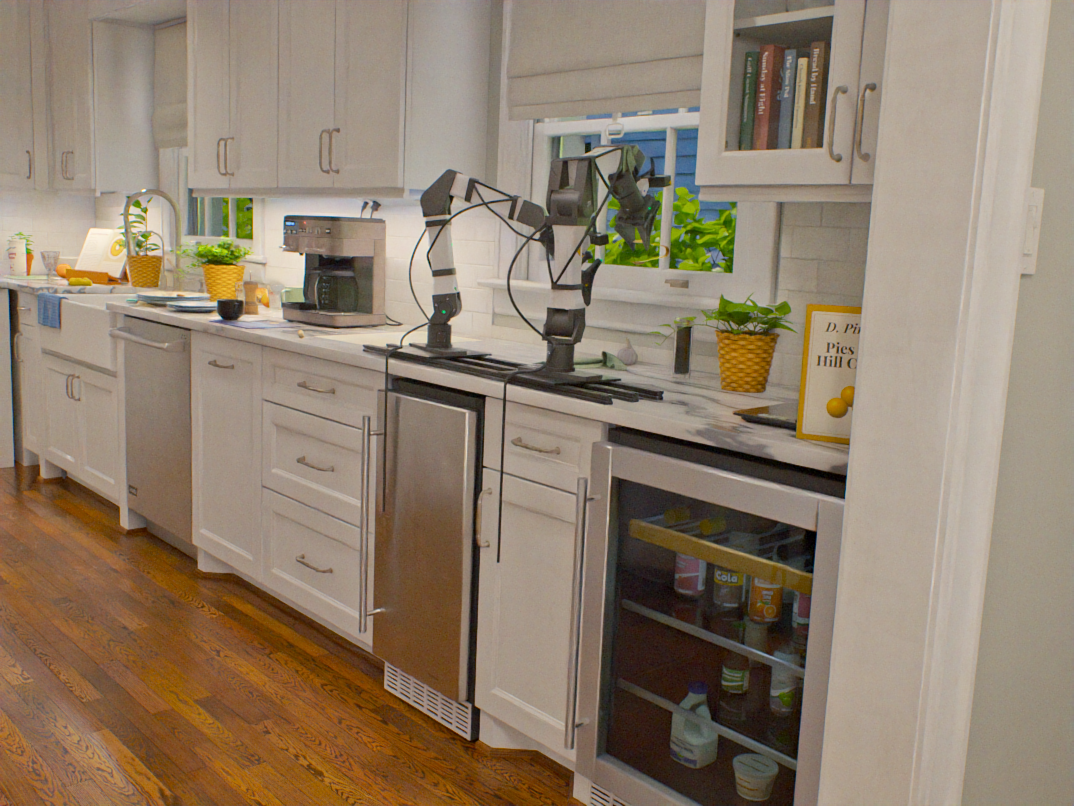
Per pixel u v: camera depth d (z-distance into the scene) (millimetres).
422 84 3163
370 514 2862
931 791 1423
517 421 2374
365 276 3549
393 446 2683
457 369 2525
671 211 2870
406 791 2382
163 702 2767
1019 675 1607
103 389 4324
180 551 4026
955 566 1374
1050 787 1761
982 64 1277
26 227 5706
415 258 3670
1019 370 1455
